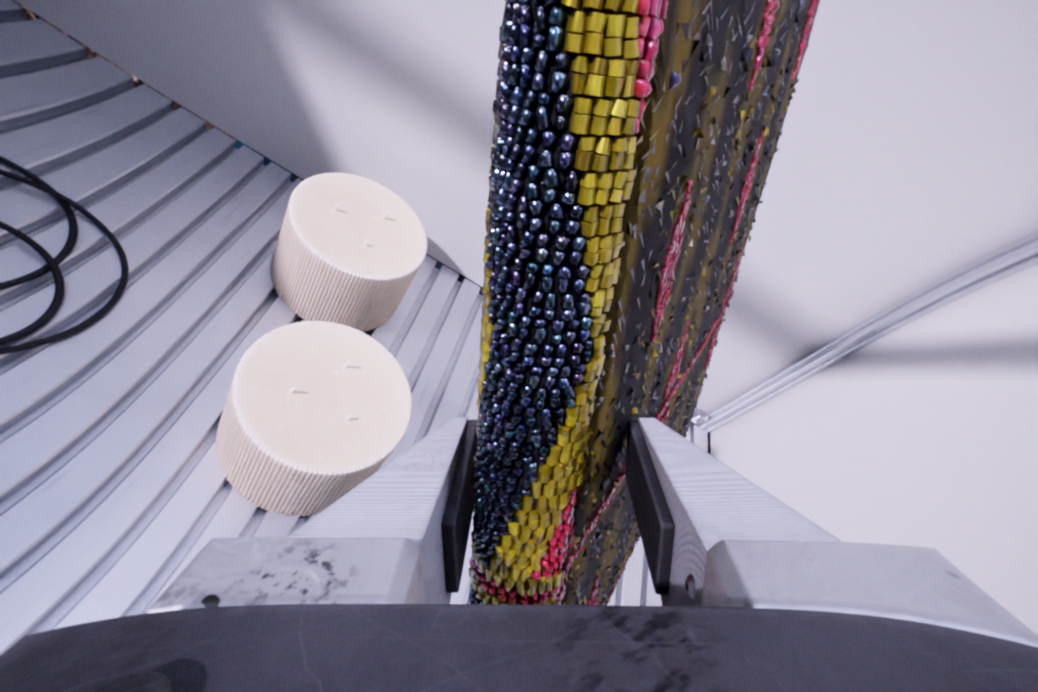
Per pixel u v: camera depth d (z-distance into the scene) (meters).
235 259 0.609
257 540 0.061
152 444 0.489
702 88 0.078
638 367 0.100
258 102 0.655
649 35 0.053
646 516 0.091
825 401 0.701
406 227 0.627
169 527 0.454
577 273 0.061
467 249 0.741
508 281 0.063
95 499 0.454
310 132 0.667
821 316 0.696
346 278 0.558
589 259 0.060
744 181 0.138
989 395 0.545
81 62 0.650
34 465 0.442
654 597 0.657
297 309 0.606
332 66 0.604
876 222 0.597
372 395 0.495
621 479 0.120
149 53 0.647
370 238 0.592
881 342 0.673
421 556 0.067
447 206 0.699
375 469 0.491
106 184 0.585
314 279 0.566
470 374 0.691
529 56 0.052
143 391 0.497
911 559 0.059
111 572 0.428
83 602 0.416
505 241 0.062
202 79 0.652
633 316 0.084
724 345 0.764
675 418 0.176
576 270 0.061
